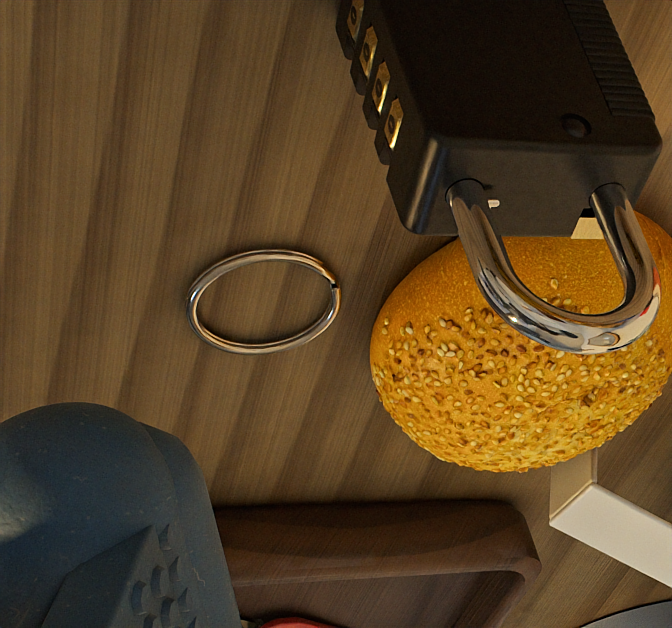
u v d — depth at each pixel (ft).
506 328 0.907
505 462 1.015
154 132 0.795
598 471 1.298
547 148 0.672
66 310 0.896
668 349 0.988
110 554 0.399
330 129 0.831
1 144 0.773
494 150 0.661
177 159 0.816
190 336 0.952
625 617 1.602
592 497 1.060
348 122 0.830
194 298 0.905
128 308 0.911
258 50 0.768
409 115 0.667
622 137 0.693
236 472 1.111
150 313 0.921
